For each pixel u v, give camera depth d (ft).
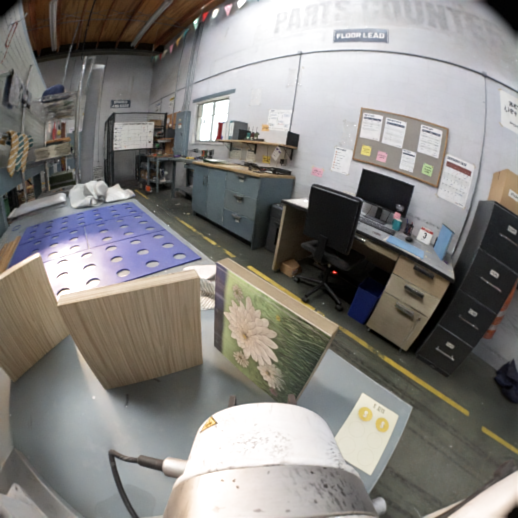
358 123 5.737
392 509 1.416
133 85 15.471
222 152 11.283
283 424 0.265
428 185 4.821
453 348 3.603
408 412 0.765
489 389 3.023
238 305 0.816
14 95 0.956
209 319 1.252
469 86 2.371
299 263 8.202
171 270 1.639
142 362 0.774
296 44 5.845
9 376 0.502
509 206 2.070
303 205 5.879
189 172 14.302
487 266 2.752
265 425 0.263
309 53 5.717
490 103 2.083
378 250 4.515
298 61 6.210
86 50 8.354
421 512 1.110
